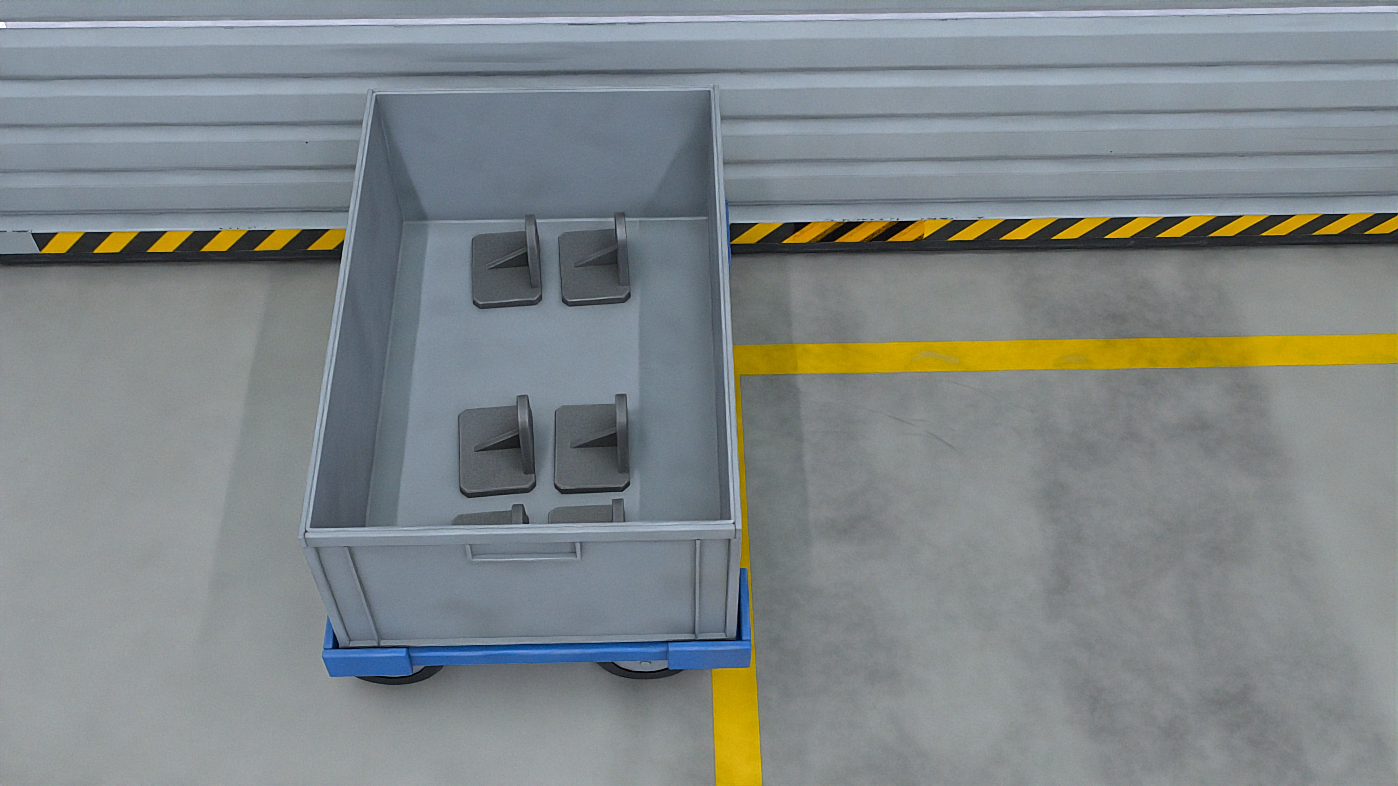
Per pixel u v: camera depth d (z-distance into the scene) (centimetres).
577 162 180.0
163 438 190.7
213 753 165.2
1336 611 176.9
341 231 202.8
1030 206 205.4
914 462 189.2
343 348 151.4
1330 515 184.9
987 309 204.6
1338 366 199.0
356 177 162.6
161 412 193.1
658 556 140.6
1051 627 175.3
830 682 170.8
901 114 191.9
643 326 177.4
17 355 198.6
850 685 170.6
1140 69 187.9
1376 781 164.2
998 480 187.7
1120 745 166.5
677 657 152.2
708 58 183.6
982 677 171.3
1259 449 190.8
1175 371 198.3
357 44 180.6
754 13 180.5
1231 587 178.7
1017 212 204.7
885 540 182.3
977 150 197.1
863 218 203.9
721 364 153.2
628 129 176.1
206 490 186.0
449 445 166.8
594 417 167.8
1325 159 201.0
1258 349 200.6
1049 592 178.1
